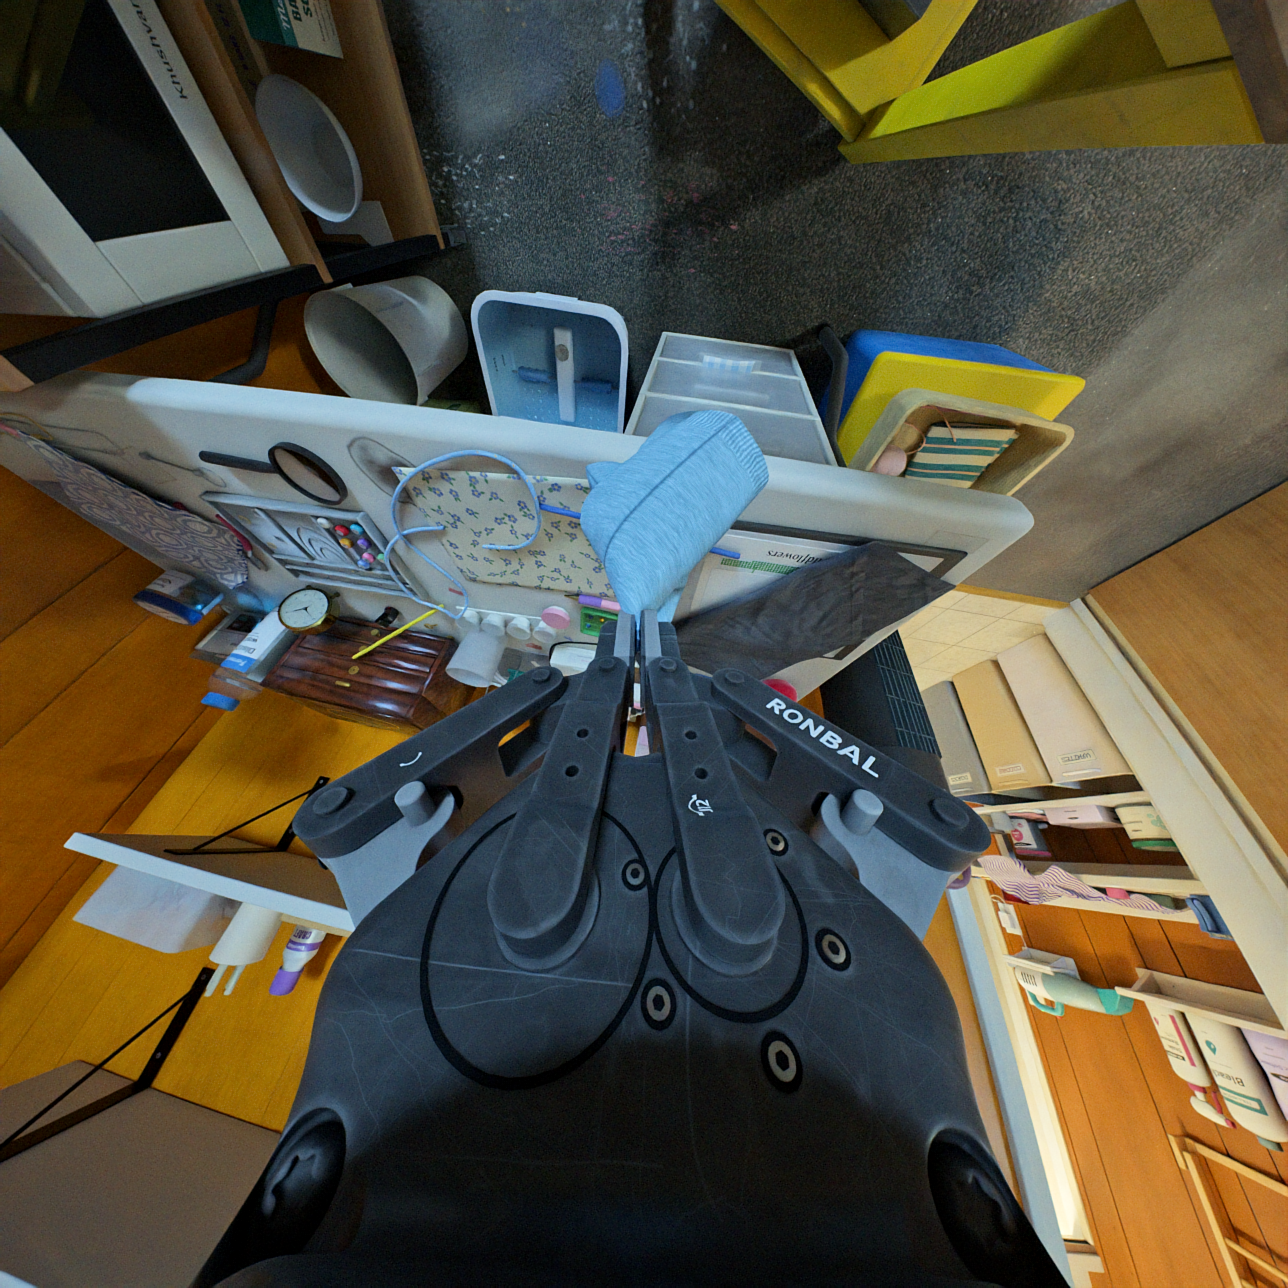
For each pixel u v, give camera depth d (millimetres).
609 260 658
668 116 504
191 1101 408
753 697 83
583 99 502
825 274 624
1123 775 1166
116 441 325
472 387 909
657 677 90
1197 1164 831
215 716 690
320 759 668
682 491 146
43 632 454
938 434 595
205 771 638
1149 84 121
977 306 619
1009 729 1371
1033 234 534
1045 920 1342
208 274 327
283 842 580
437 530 359
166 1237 275
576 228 627
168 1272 254
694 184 559
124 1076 413
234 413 278
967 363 526
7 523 409
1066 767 1156
